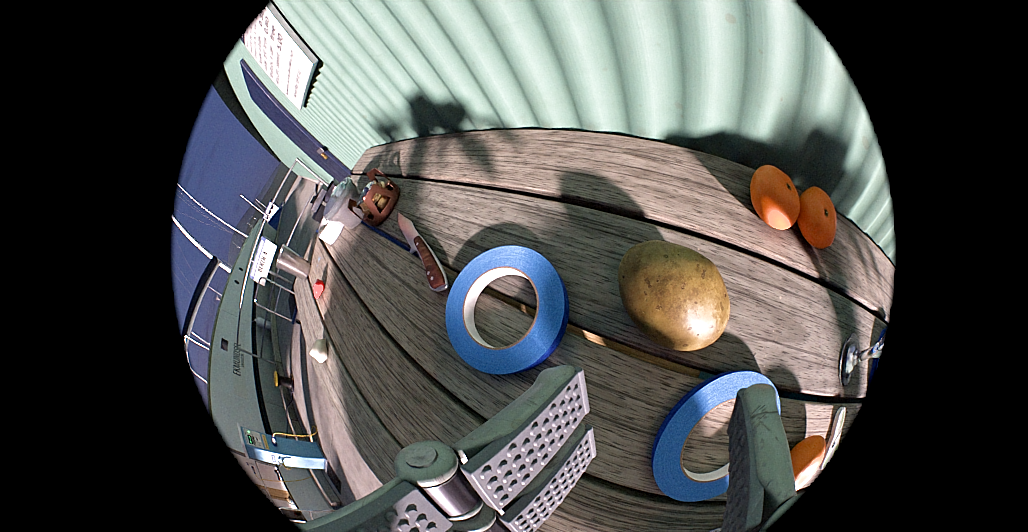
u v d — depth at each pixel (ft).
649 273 0.461
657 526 0.259
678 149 0.800
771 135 0.508
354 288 1.179
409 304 0.947
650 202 0.756
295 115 2.297
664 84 0.668
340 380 0.932
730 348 0.472
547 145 1.054
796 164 0.470
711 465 0.322
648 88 0.702
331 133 2.521
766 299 0.468
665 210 0.724
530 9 0.570
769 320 0.439
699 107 0.628
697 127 0.714
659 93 0.710
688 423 0.394
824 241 0.327
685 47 0.456
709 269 0.410
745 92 0.449
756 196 0.515
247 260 13.311
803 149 0.391
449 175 1.233
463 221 1.028
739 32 0.266
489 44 0.808
